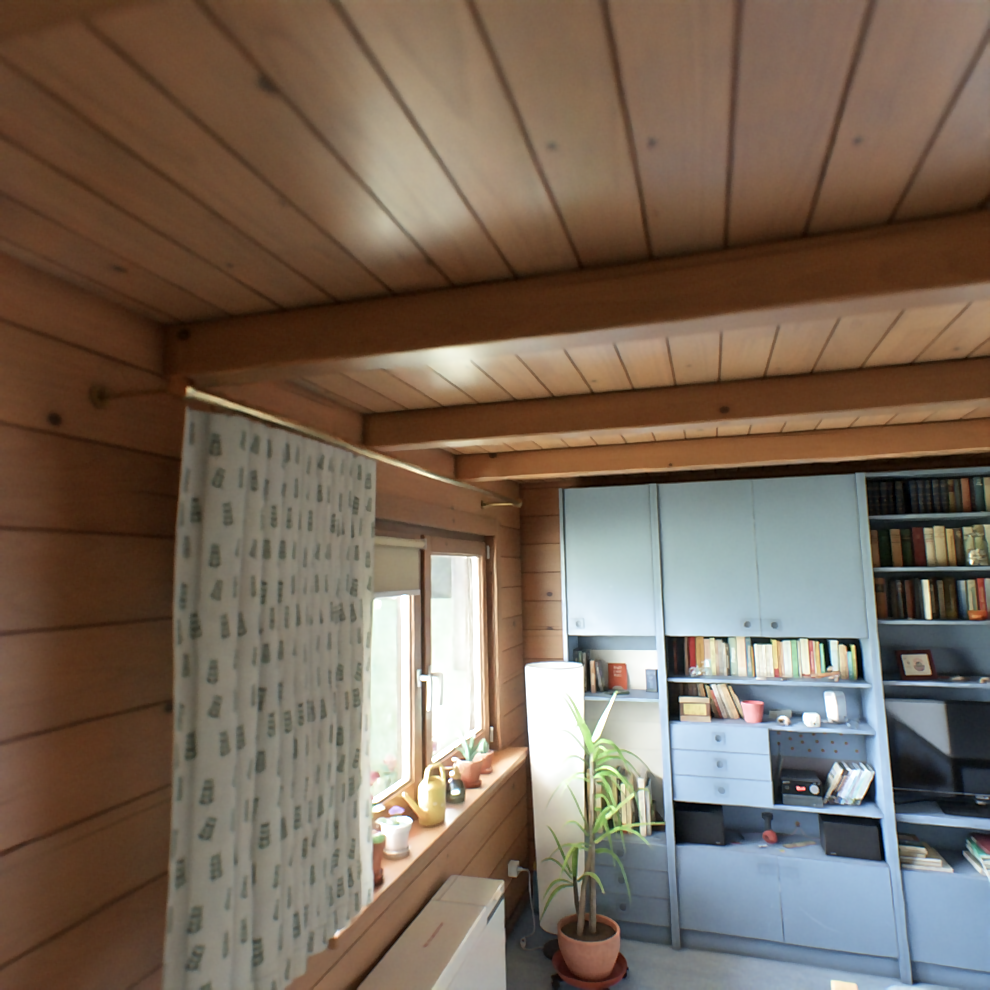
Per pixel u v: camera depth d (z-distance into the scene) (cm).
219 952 137.4
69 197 107.6
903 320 167.6
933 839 370.1
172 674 157.3
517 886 405.3
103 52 78.7
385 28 75.4
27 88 84.4
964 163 103.6
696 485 387.0
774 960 356.8
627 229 119.6
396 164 99.6
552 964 354.5
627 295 131.0
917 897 341.2
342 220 114.8
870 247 120.2
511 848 397.8
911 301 122.2
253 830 150.7
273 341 151.9
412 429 244.8
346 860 182.1
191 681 137.5
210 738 138.6
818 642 386.4
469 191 106.8
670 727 378.8
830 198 111.7
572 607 399.6
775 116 91.3
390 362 149.8
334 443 189.9
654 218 116.2
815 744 388.9
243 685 146.5
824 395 208.6
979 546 364.6
